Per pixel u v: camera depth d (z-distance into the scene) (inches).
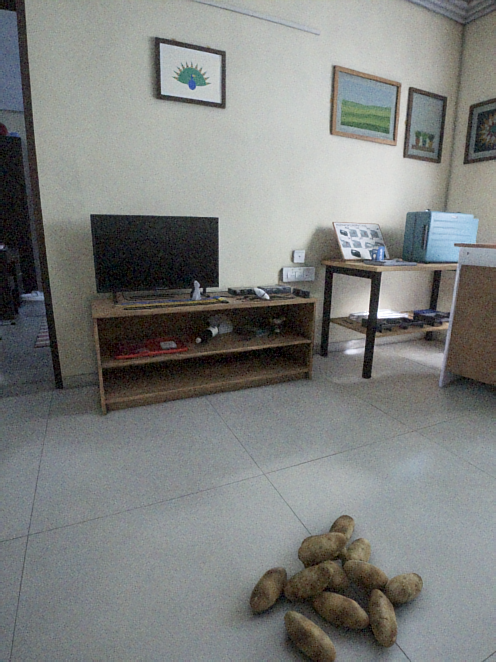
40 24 67.65
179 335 94.13
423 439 67.00
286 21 86.59
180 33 78.31
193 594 36.97
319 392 87.25
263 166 93.98
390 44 100.30
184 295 90.16
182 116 82.97
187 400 82.03
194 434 68.04
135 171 81.84
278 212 98.91
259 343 88.20
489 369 81.69
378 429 70.56
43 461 58.57
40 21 67.52
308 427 71.15
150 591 37.14
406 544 43.48
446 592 37.07
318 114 96.65
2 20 114.54
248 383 88.90
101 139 77.40
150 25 75.53
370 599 34.63
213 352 81.68
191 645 31.95
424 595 36.82
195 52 80.25
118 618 34.16
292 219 101.17
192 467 58.25
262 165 93.80
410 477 56.18
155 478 55.35
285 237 101.64
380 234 107.99
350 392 87.42
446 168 120.26
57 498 50.31
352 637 32.76
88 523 46.05
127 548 42.46
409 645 31.91
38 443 63.64
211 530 45.58
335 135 100.03
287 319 102.13
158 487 53.35
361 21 94.99
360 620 32.74
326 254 108.63
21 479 53.94
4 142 165.41
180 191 87.03
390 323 104.95
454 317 86.58
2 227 173.68
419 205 119.15
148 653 31.13
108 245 77.96
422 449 63.78
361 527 46.25
